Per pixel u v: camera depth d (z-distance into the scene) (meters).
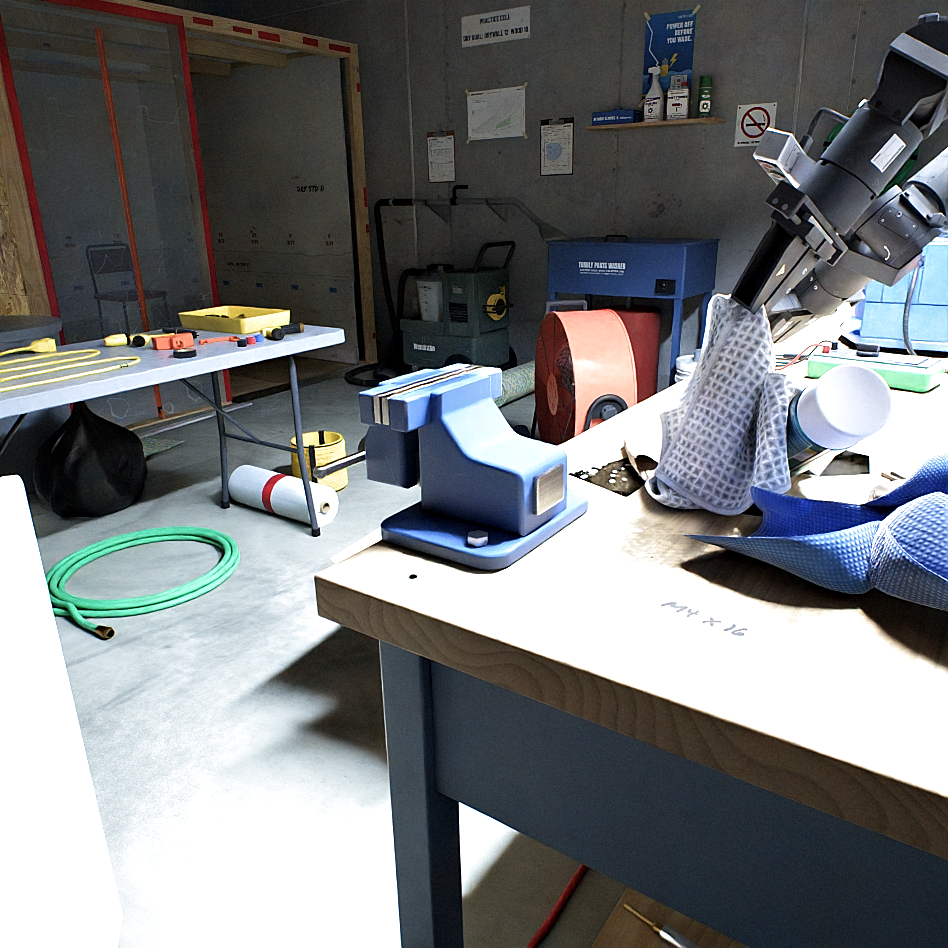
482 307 4.824
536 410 3.430
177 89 4.224
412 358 5.143
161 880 1.437
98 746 1.795
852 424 0.607
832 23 3.742
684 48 4.147
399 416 0.631
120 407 4.723
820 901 0.467
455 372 0.720
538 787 0.577
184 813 1.593
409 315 5.747
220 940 1.318
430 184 5.311
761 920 0.496
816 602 0.557
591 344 2.847
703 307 4.381
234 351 2.405
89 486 3.047
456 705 0.602
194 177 4.351
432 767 0.638
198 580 2.486
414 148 5.301
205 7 6.018
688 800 0.502
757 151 0.667
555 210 4.842
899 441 0.906
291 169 5.643
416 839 0.666
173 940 1.320
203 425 4.353
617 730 0.483
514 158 4.899
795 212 0.621
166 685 2.017
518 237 5.044
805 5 3.765
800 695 0.455
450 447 0.651
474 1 4.749
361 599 0.587
